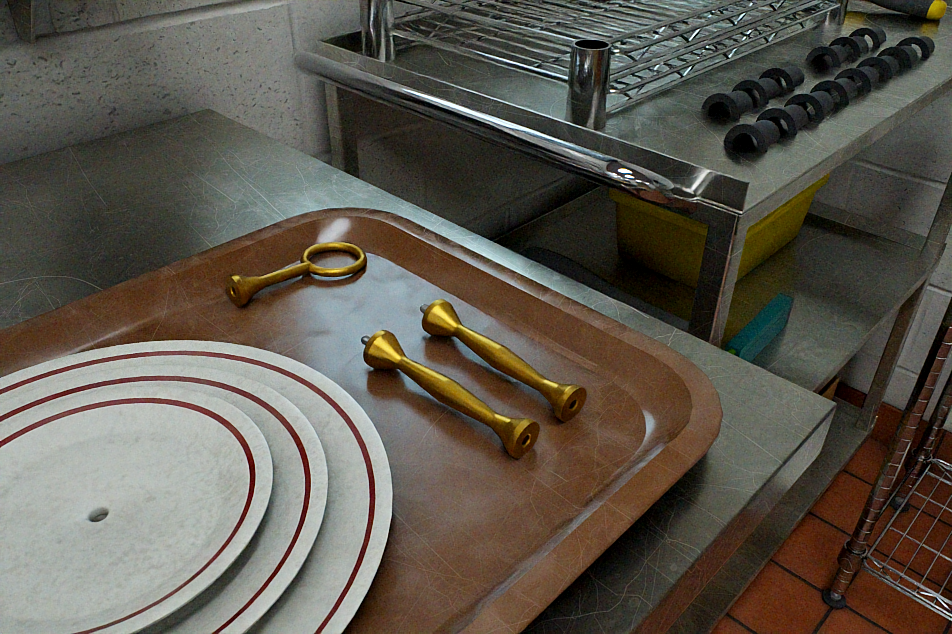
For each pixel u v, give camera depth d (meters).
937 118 1.407
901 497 1.564
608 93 0.765
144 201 0.671
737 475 0.414
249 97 0.915
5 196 0.676
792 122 0.753
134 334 0.505
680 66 0.828
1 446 0.388
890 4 1.146
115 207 0.661
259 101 0.927
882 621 1.369
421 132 1.140
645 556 0.371
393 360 0.461
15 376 0.445
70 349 0.486
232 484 0.376
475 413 0.427
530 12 0.860
